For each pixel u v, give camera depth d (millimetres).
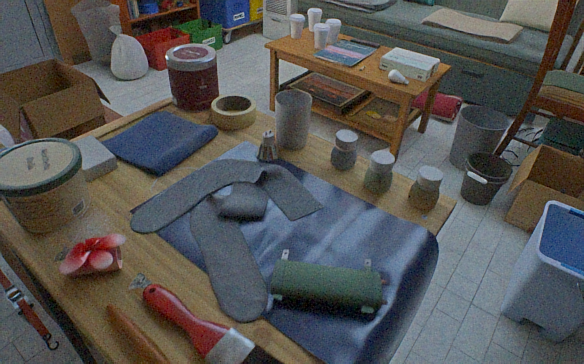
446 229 1657
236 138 798
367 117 2112
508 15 2623
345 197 665
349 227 606
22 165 549
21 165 549
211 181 679
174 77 827
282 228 601
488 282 1445
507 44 2283
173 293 490
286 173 705
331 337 458
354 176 715
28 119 1049
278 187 674
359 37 2837
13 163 552
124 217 607
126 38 2547
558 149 1893
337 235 591
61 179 535
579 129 1972
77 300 487
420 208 648
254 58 3058
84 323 463
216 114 815
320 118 2357
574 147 1846
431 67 1846
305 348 448
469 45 2383
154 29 3079
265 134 721
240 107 886
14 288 1332
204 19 3165
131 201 636
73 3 2653
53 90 1314
